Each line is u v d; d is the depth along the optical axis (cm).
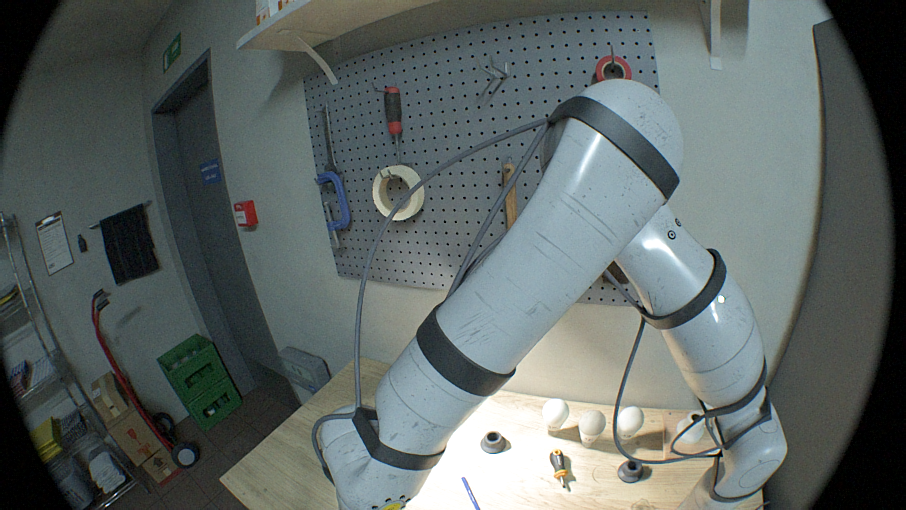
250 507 49.7
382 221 80.1
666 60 43.2
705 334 20.3
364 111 71.6
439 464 63.7
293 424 76.8
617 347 66.3
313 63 75.5
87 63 94.3
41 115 72.3
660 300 23.5
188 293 182.4
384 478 20.1
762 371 20.6
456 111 62.6
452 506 52.8
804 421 28.3
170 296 177.8
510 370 21.2
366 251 85.8
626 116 16.8
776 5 25.2
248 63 86.3
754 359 18.8
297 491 56.1
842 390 19.4
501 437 65.9
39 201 82.7
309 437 72.5
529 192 62.1
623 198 17.3
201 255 179.8
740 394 19.7
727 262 49.2
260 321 168.6
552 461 57.6
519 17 50.3
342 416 24.6
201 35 94.1
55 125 84.9
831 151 27.7
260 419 184.3
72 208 107.3
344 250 89.5
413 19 60.7
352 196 81.6
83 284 116.1
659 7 39.6
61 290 99.8
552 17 47.8
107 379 112.9
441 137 66.0
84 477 72.3
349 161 78.3
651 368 63.8
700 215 49.7
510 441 67.4
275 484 57.2
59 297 98.0
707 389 21.3
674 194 51.2
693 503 27.5
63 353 95.3
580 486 51.8
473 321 19.9
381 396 22.2
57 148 90.2
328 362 119.1
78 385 99.6
